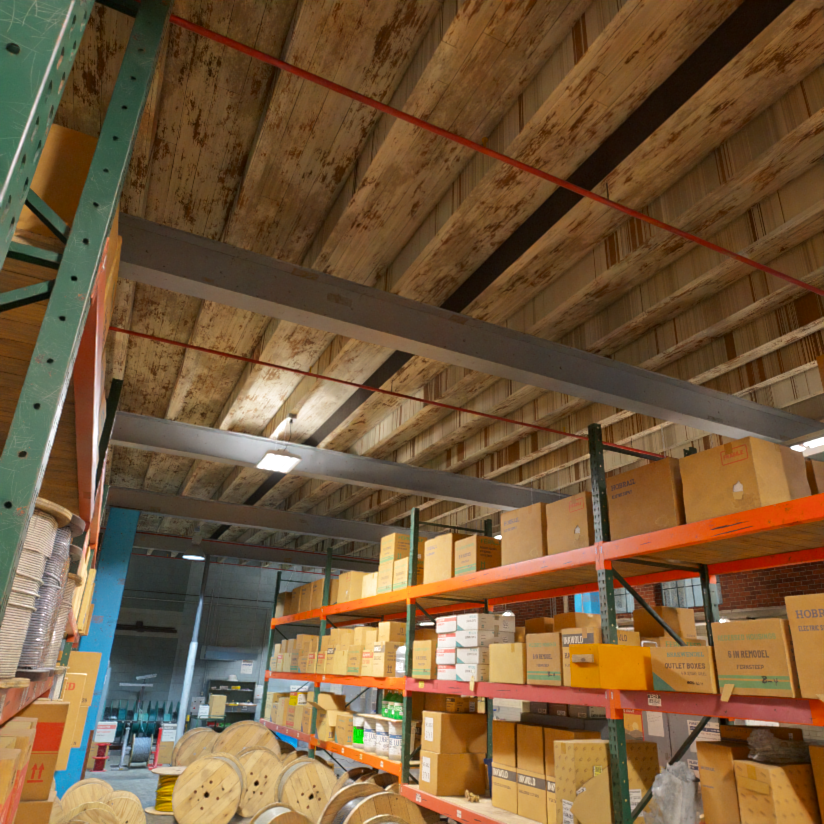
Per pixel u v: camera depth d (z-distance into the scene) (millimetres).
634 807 4021
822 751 3190
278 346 6182
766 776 3144
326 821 5828
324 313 4580
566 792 3954
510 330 5199
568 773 3971
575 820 3839
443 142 3741
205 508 10919
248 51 2792
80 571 4807
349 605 8672
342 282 4653
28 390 1277
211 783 7737
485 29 3080
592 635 4309
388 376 6206
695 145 3687
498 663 5259
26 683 1391
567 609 15010
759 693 3168
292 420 7122
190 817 7576
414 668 6536
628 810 3848
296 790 7970
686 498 3883
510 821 4904
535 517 5266
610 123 3566
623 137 3527
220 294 4258
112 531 9977
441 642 6215
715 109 3452
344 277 5059
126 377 6994
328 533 11733
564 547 4846
